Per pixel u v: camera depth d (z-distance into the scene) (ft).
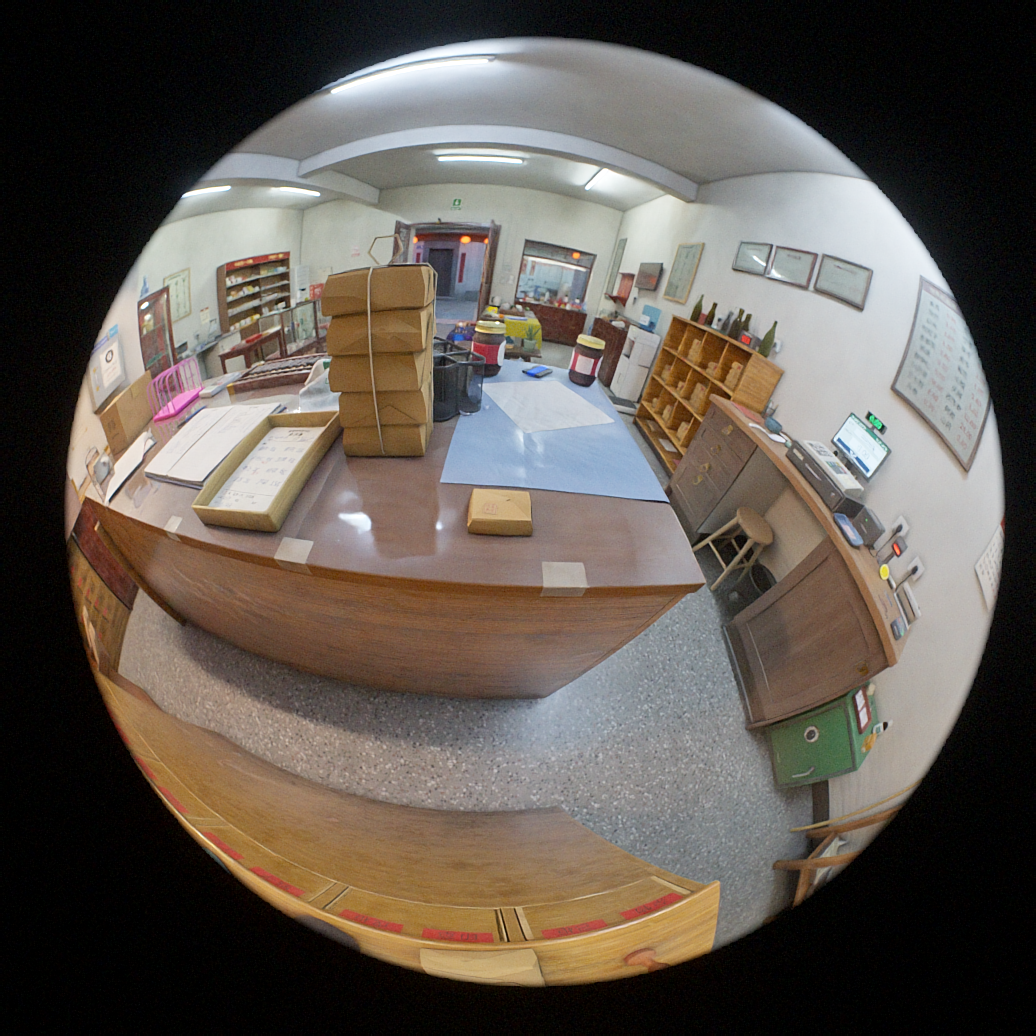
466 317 20.568
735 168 2.442
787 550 4.469
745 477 4.357
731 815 1.877
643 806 2.229
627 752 2.827
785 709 2.415
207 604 1.244
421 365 1.022
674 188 5.016
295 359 1.911
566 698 3.324
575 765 2.667
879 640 1.317
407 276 0.713
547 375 2.379
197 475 0.807
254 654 2.496
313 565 0.789
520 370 2.360
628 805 2.254
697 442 5.449
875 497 2.412
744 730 2.980
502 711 3.074
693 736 2.982
